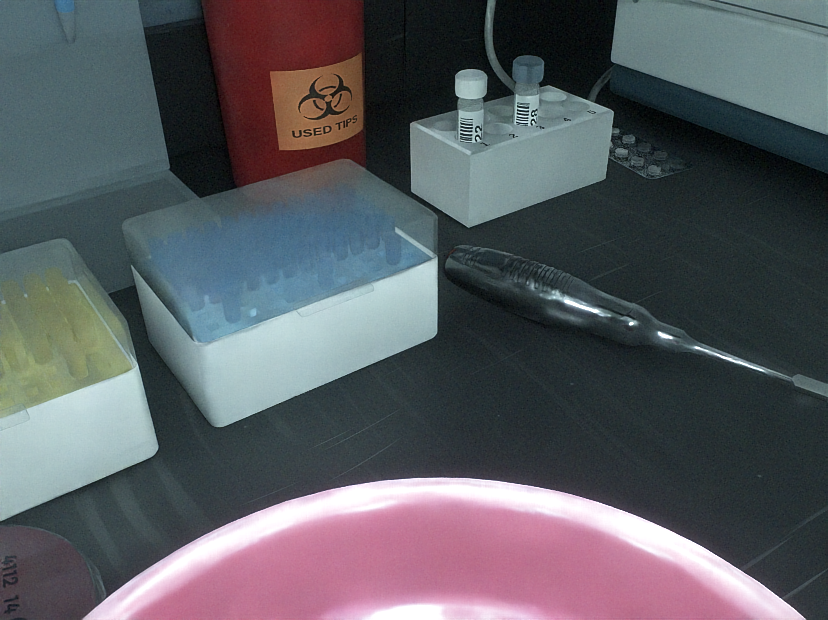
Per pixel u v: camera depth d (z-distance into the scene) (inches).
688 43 23.74
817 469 13.23
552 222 20.23
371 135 24.95
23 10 20.46
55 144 21.69
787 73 21.53
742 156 23.36
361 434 14.03
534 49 29.81
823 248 19.03
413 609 6.82
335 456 13.60
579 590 6.45
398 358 15.77
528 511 6.17
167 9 22.45
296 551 6.19
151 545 12.11
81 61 21.12
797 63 21.22
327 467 13.39
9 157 21.18
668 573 5.84
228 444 13.86
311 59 19.14
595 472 13.23
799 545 11.97
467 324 16.68
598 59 30.80
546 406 14.57
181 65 22.66
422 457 13.55
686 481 13.04
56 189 22.10
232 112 20.28
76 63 21.07
